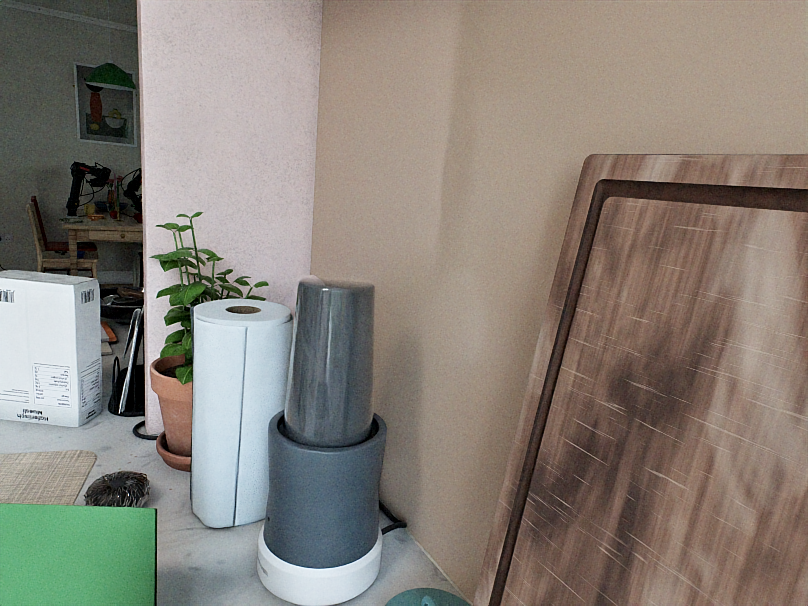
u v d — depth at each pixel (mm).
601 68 437
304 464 552
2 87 5124
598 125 441
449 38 605
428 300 658
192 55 818
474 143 574
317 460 549
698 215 322
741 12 348
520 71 513
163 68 804
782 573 271
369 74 765
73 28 5275
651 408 334
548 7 482
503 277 543
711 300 311
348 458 555
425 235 659
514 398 535
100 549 498
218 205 882
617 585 341
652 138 401
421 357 676
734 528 290
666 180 341
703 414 308
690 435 313
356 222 816
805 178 279
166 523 699
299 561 574
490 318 562
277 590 584
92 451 850
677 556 313
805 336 272
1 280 875
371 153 768
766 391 283
